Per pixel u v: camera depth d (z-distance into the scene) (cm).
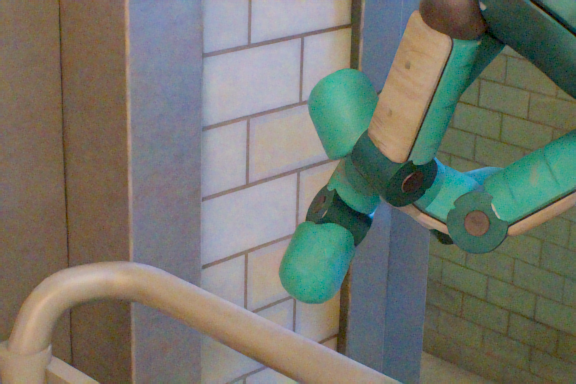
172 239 80.6
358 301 96.7
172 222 80.2
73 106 79.2
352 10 88.9
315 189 91.2
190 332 84.0
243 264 87.8
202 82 80.5
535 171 36.2
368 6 88.5
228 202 85.1
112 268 70.1
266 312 90.9
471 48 33.6
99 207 79.7
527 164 36.4
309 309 94.3
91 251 81.5
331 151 38.0
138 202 77.7
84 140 79.2
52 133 80.0
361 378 59.0
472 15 32.9
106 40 75.2
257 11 82.3
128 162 76.4
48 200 81.1
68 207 82.3
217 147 83.0
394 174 35.4
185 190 80.3
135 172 76.9
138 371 81.5
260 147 85.9
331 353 61.0
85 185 80.3
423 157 35.5
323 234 41.5
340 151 37.8
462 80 34.2
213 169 83.3
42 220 81.2
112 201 78.5
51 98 79.2
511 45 33.7
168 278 68.7
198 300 66.6
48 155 80.2
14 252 80.3
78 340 85.1
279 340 62.5
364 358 99.2
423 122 34.6
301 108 87.8
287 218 89.8
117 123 76.3
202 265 84.9
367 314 98.0
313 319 94.9
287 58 85.5
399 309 107.8
